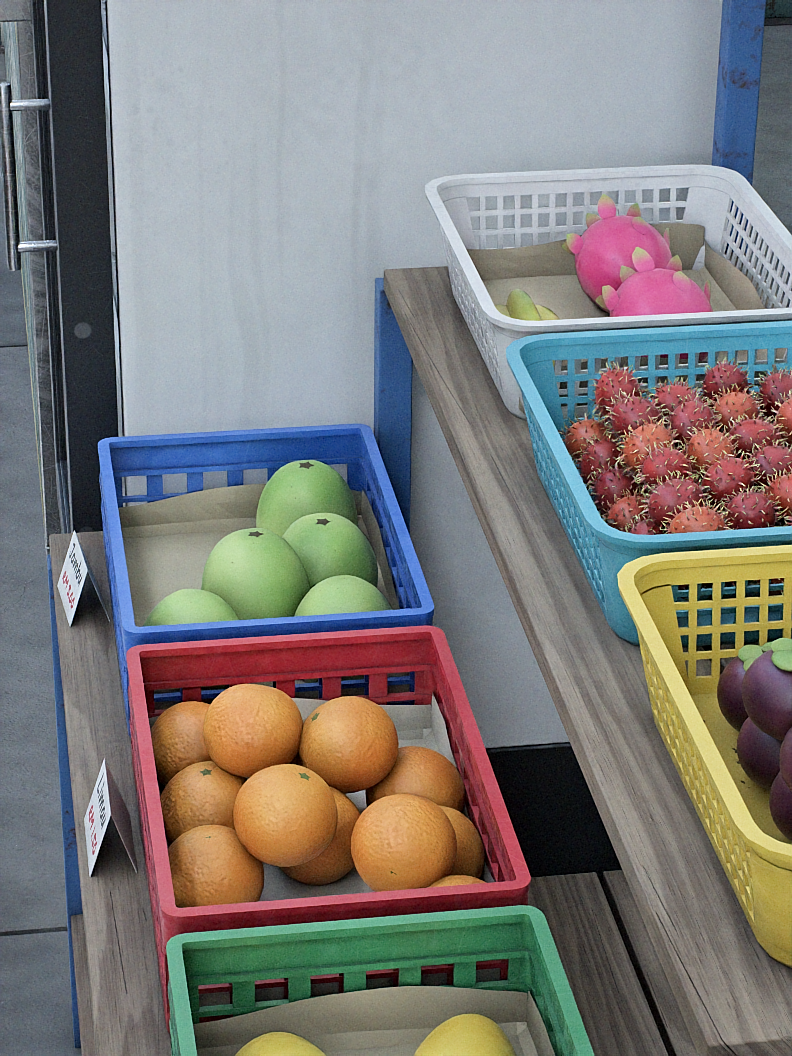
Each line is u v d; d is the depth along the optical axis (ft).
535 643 5.593
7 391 13.073
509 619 8.250
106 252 7.513
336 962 5.521
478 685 8.341
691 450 5.836
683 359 6.512
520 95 7.482
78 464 7.796
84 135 7.348
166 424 7.771
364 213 7.569
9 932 9.074
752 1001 4.458
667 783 5.061
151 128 7.358
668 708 5.016
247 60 7.313
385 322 7.517
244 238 7.547
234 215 7.511
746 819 4.417
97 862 6.252
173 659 6.531
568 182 7.287
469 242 7.287
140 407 7.733
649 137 7.599
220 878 5.883
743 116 7.403
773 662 4.749
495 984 5.615
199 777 6.169
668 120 7.585
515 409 6.531
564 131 7.551
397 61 7.381
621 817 4.955
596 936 8.174
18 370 13.303
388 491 7.289
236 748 6.122
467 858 5.982
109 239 7.497
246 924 5.538
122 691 6.958
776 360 6.503
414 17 7.332
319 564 7.088
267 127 7.409
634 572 5.197
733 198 7.247
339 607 6.778
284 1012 5.551
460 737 6.330
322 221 7.560
